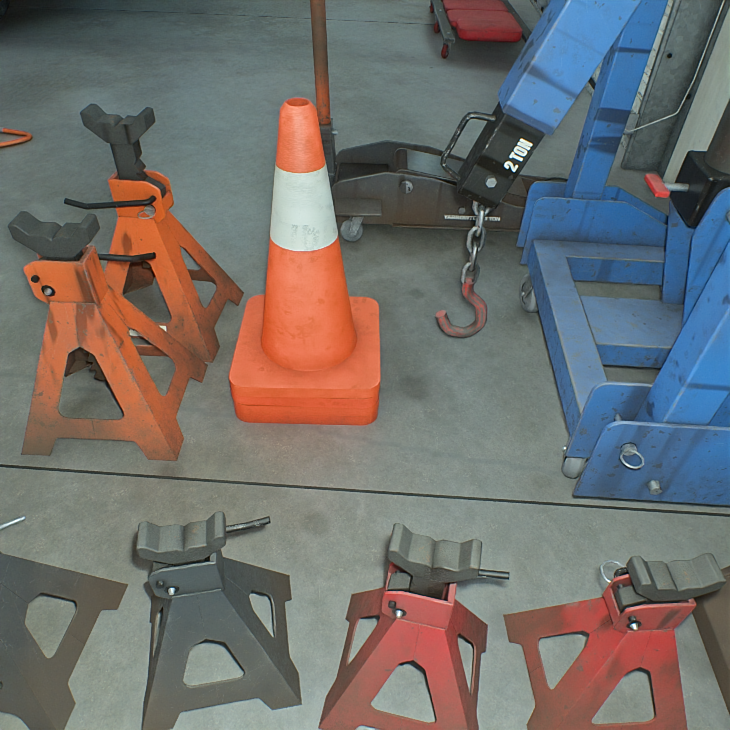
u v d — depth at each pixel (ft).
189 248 3.876
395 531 1.820
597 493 2.770
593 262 3.934
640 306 3.551
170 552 1.907
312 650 2.584
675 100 5.766
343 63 8.691
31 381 3.732
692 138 5.564
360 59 8.859
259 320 3.761
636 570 1.862
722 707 2.458
